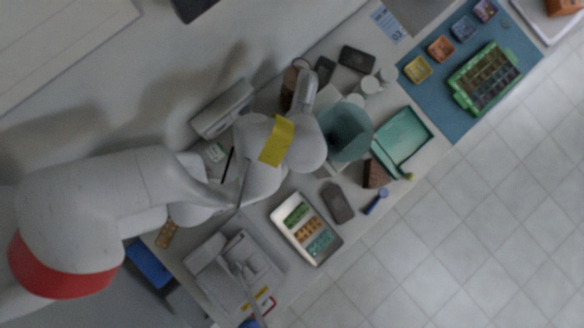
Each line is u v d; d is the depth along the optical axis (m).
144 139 0.616
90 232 0.287
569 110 2.055
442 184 1.913
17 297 0.274
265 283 0.789
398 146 0.940
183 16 0.326
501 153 1.975
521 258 1.936
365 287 1.810
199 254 0.655
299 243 0.891
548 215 1.980
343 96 0.942
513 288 1.915
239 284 0.661
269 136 0.393
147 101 0.502
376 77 0.886
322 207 0.909
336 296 1.787
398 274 1.839
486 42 1.010
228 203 0.409
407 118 0.950
